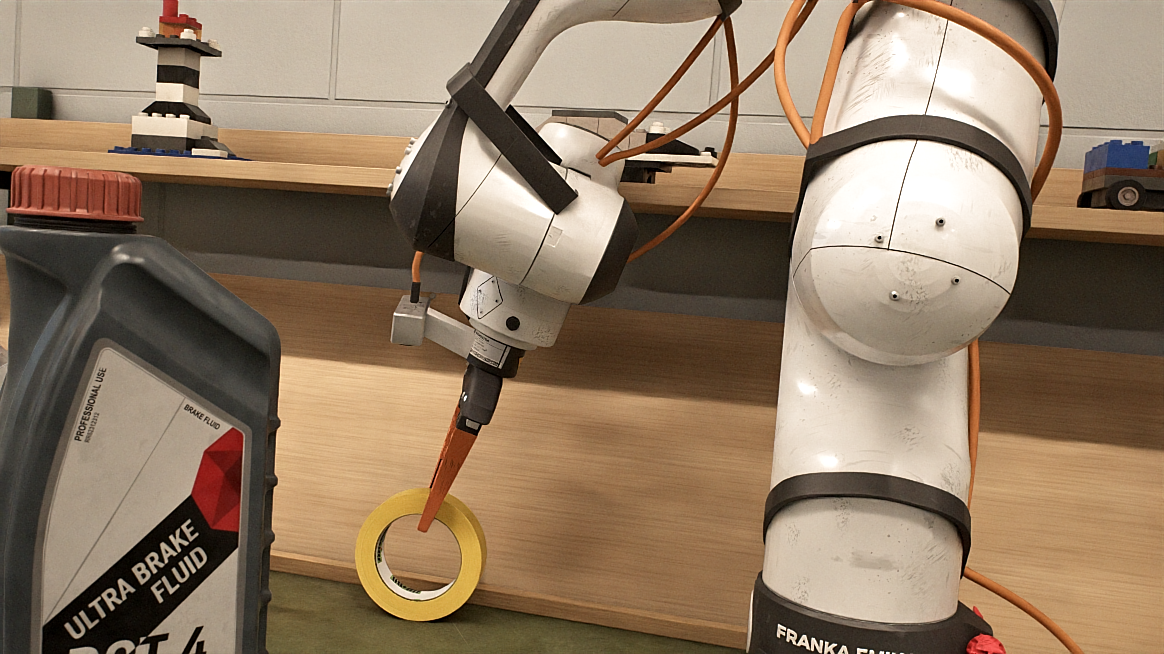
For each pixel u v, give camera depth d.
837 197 0.473
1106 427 0.917
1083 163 0.985
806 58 1.046
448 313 1.098
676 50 1.079
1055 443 0.919
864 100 0.514
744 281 1.073
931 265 0.447
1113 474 0.898
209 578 0.580
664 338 1.037
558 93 1.114
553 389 1.036
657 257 1.096
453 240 0.717
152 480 0.553
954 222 0.448
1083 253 0.989
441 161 0.697
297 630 0.845
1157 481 0.889
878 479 0.529
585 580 0.946
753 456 0.967
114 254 0.537
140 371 0.543
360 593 0.944
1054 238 0.949
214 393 0.570
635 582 0.936
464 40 1.139
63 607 0.534
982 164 0.472
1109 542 0.875
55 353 0.527
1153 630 0.840
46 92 1.266
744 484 0.957
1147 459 0.898
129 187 0.550
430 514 0.866
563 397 1.030
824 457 0.549
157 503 0.556
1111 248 0.983
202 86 1.226
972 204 0.452
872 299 0.459
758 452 0.967
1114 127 0.977
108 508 0.541
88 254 0.530
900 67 0.510
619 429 1.004
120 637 0.552
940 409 0.576
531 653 0.834
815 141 0.515
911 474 0.533
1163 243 0.893
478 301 0.826
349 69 1.176
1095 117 0.981
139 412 0.545
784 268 1.062
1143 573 0.859
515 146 0.701
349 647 0.818
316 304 1.136
